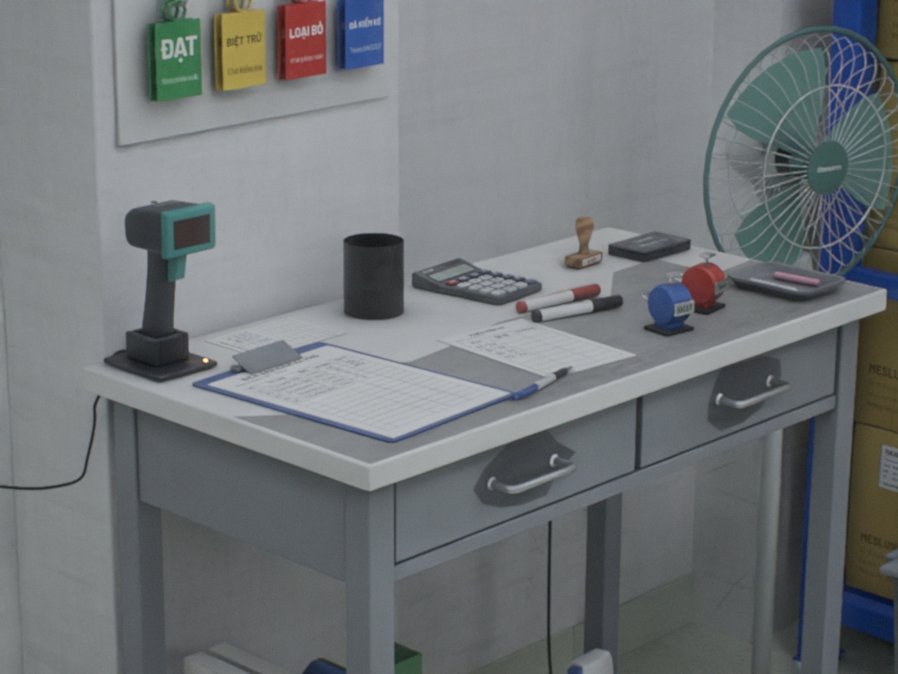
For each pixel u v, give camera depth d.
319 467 2.486
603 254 3.291
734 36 3.894
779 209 3.459
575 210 3.750
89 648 2.965
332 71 2.978
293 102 2.939
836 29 3.434
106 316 2.796
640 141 3.838
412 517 2.544
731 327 2.939
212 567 3.018
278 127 2.939
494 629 3.825
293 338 2.875
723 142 3.958
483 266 3.222
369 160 3.074
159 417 2.720
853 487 4.004
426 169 3.468
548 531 3.822
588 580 3.547
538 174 3.662
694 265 2.999
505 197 3.615
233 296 2.944
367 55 2.977
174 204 2.695
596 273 3.190
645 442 2.837
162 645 2.864
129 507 2.793
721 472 4.118
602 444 2.773
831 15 3.926
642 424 2.825
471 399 2.637
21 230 2.874
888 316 3.875
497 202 3.603
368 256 2.933
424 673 3.715
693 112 3.929
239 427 2.569
